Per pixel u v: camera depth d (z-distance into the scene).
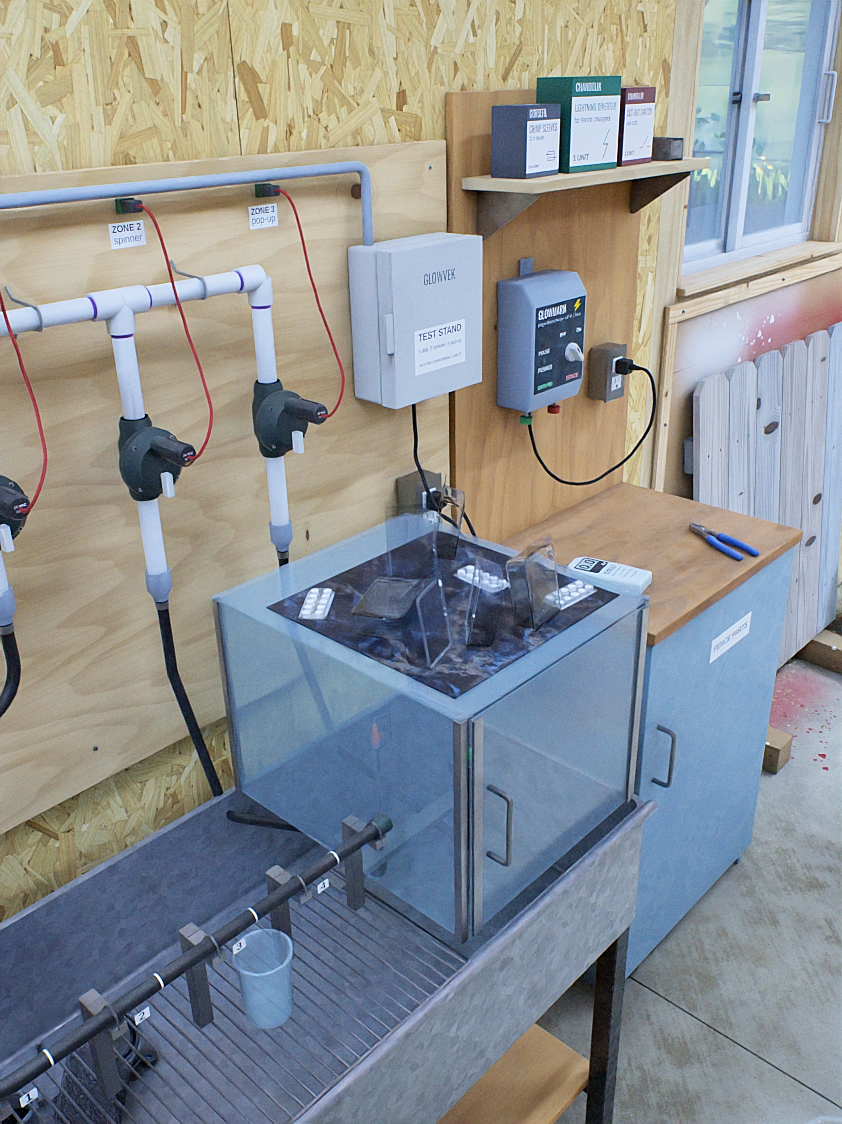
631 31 1.967
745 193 2.639
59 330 1.262
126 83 1.256
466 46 1.659
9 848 1.445
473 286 1.658
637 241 2.155
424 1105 1.243
